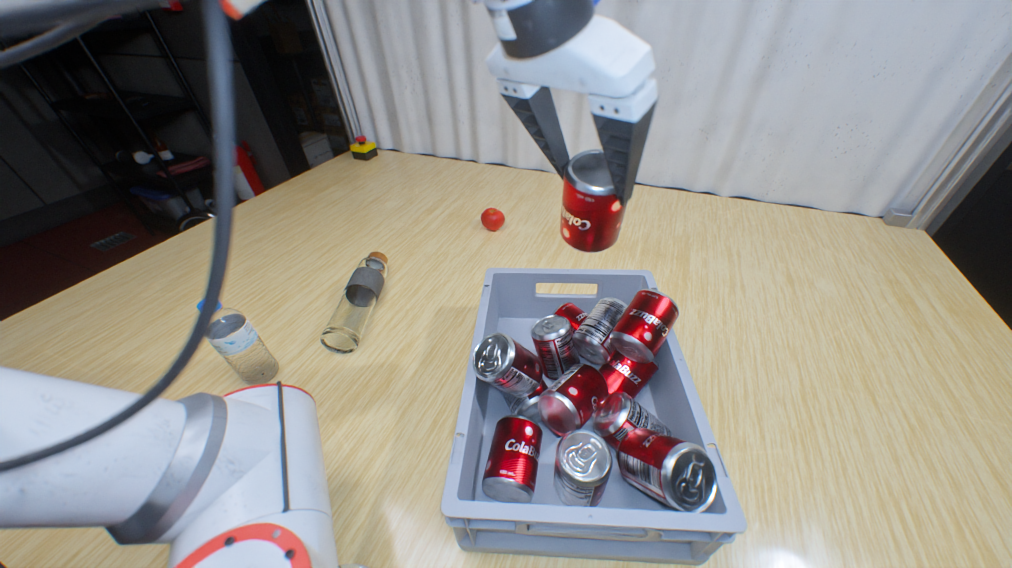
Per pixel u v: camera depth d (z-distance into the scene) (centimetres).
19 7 11.4
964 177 84.4
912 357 63.0
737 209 104.5
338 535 44.6
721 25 88.7
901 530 43.6
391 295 79.1
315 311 75.7
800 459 50.2
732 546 42.8
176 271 87.9
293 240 97.4
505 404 57.6
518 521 36.3
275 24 332.8
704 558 40.5
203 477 28.2
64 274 226.4
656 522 34.7
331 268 87.3
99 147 283.4
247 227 103.4
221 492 29.2
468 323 72.0
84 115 262.9
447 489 37.4
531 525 36.8
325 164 139.1
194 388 61.7
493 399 58.3
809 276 80.6
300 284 82.8
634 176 30.1
